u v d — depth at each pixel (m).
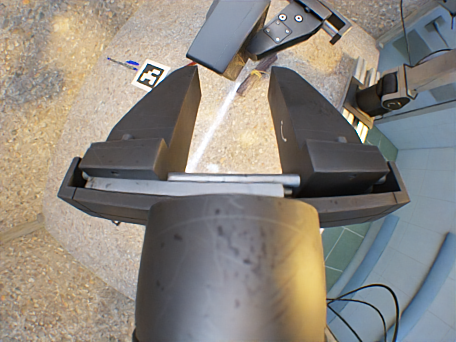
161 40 0.441
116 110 0.440
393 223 1.028
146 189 0.053
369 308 0.776
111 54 0.435
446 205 0.584
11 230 0.266
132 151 0.053
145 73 0.441
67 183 0.053
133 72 0.440
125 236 0.447
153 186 0.054
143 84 0.442
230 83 0.451
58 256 0.387
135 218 0.060
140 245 0.450
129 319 0.364
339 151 0.052
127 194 0.051
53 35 0.225
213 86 0.449
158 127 0.068
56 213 0.435
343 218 0.055
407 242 0.812
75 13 0.241
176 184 0.054
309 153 0.051
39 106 0.302
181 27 0.442
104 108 0.438
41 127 0.340
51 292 0.252
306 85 0.087
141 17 0.435
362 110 0.412
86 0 0.240
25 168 0.317
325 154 0.051
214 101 0.450
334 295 1.191
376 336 0.537
